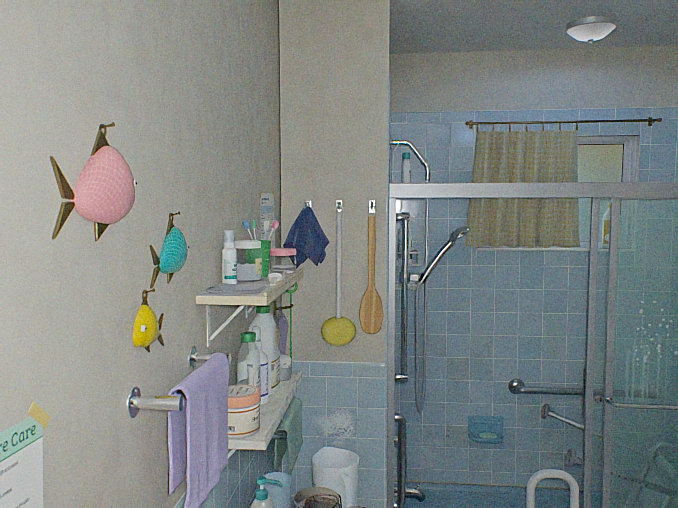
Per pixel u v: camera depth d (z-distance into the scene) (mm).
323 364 2121
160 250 1018
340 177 2067
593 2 2099
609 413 2074
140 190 936
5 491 620
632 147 2738
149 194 971
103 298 820
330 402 2130
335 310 2107
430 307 2836
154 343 996
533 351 2812
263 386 1434
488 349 2829
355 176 2063
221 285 1265
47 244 687
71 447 745
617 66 2685
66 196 717
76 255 750
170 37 1061
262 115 1808
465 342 2835
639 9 2179
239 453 1548
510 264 2788
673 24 2362
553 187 2018
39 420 674
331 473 1573
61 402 720
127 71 890
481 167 2693
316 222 2035
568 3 2105
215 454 1070
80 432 765
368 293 2048
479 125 2750
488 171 2697
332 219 2081
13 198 627
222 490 1395
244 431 1231
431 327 2843
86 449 781
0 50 607
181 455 988
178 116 1100
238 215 1532
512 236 2727
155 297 999
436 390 2865
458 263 2808
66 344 729
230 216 1456
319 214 2084
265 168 1855
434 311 2836
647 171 2705
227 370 1145
